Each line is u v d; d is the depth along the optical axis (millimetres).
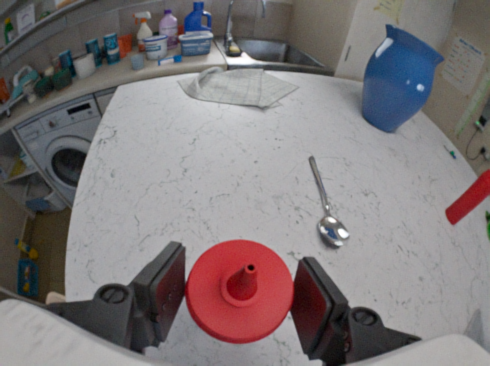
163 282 57
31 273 665
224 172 332
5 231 583
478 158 726
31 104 500
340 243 252
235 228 273
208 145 369
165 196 290
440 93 930
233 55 791
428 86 324
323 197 324
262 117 448
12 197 721
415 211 329
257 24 1076
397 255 265
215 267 77
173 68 665
